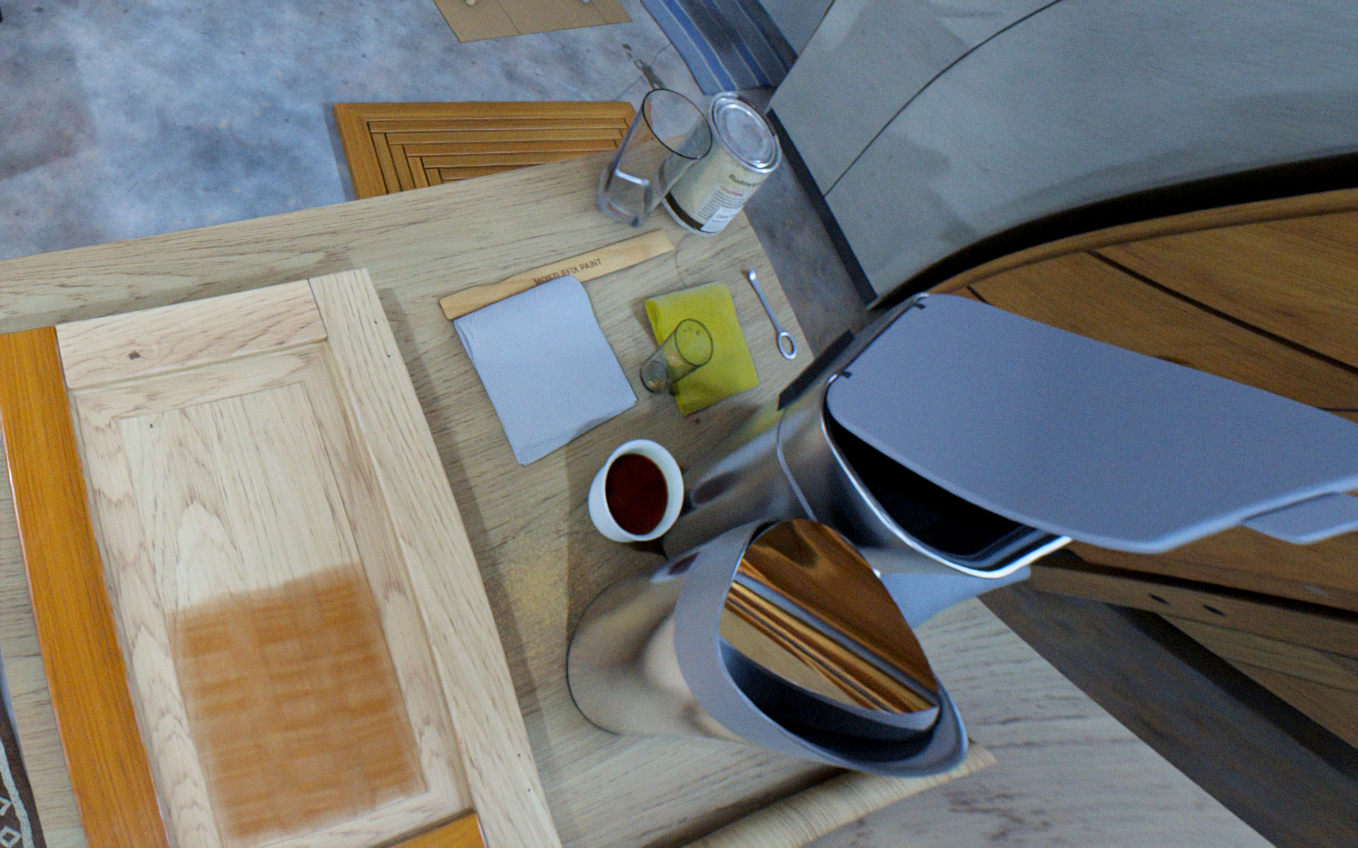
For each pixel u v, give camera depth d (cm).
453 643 52.0
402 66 192.3
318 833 43.2
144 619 54.0
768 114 187.4
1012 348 40.8
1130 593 107.3
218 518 58.4
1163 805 48.4
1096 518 31.9
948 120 126.3
